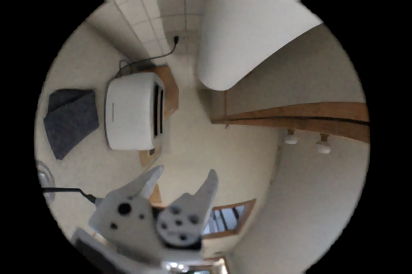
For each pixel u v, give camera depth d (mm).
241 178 1028
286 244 396
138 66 337
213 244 1317
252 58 79
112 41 109
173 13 98
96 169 170
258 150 993
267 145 998
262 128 957
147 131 242
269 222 951
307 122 84
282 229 635
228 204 1083
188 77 581
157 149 711
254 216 1226
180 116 858
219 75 141
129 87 203
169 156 906
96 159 176
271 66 129
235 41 60
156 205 990
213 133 912
